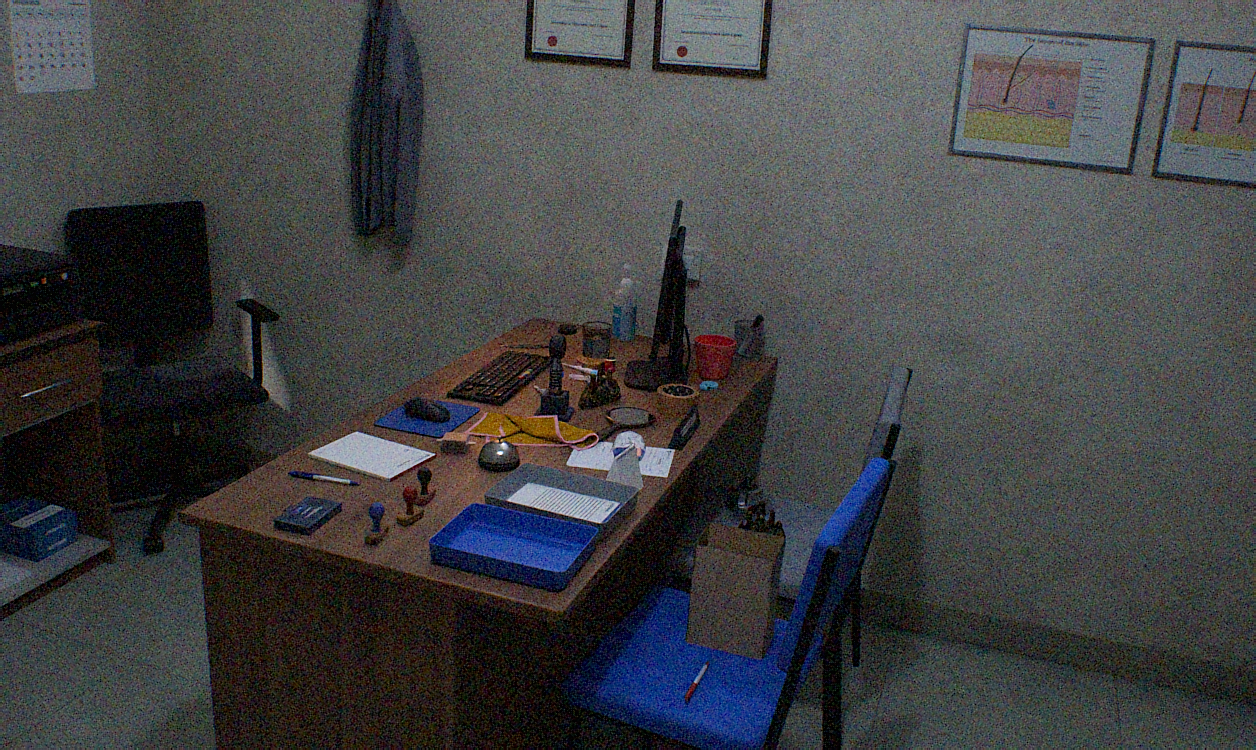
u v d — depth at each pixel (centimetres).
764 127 290.9
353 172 325.0
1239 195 255.1
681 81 295.4
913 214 283.3
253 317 351.5
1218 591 280.7
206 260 358.9
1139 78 255.6
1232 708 282.3
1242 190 254.6
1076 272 272.9
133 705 256.6
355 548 184.8
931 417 295.7
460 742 190.4
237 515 193.3
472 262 332.3
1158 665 290.3
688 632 217.4
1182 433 273.8
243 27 338.9
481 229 328.3
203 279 358.7
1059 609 297.0
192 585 311.0
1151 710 280.0
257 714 202.8
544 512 195.0
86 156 338.4
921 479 301.2
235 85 345.6
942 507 301.2
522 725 218.2
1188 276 263.8
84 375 295.3
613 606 264.0
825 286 296.5
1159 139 257.1
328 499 202.0
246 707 203.4
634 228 311.3
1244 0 244.1
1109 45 256.0
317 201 346.1
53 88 322.0
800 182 291.4
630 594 276.2
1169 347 269.6
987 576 301.8
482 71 314.8
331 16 327.1
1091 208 267.7
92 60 334.0
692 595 214.9
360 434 230.9
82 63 330.6
